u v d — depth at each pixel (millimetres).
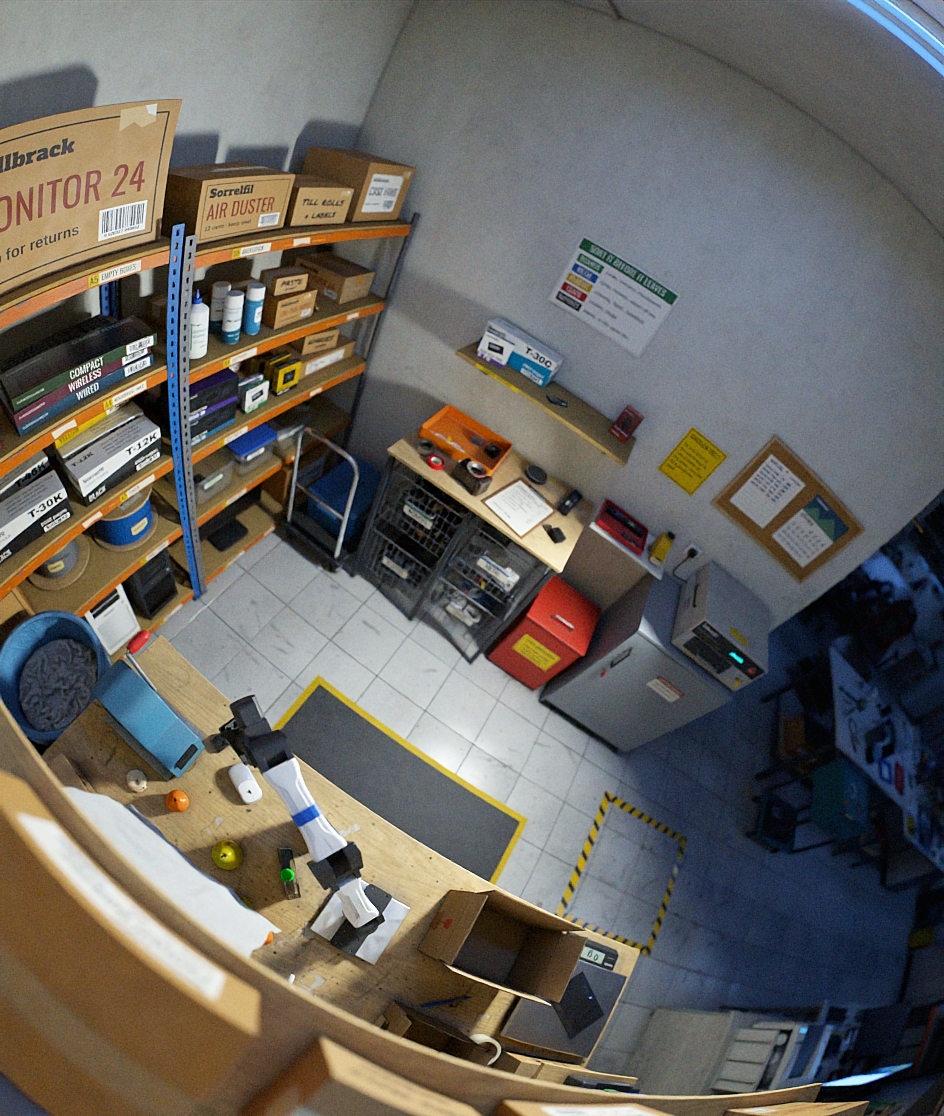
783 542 1725
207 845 878
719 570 1937
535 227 1475
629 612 2091
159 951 205
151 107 479
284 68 875
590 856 2044
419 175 1500
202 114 826
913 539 3584
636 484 1965
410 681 2313
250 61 755
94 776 841
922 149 343
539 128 1187
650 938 1815
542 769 2270
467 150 1353
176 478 1457
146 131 526
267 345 1452
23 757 286
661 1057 1161
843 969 1799
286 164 1304
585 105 1052
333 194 1203
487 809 2037
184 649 1942
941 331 853
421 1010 788
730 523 1830
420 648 2448
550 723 2455
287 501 2536
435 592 2701
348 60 1016
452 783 2061
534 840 2015
